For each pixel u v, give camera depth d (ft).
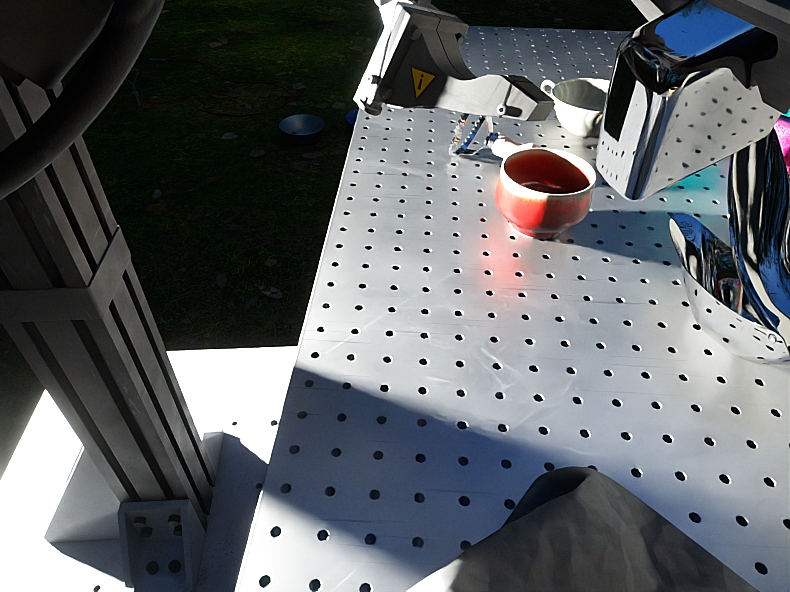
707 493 1.047
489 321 1.377
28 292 1.050
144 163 6.628
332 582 0.923
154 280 5.077
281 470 1.072
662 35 0.535
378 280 1.485
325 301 1.423
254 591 0.911
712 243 1.433
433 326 1.362
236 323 4.676
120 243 1.201
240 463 1.964
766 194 1.222
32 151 0.233
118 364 1.209
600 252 1.586
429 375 1.249
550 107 0.769
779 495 1.046
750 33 0.517
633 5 11.675
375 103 0.936
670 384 1.238
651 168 0.621
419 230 1.654
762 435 1.143
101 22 0.228
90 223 1.079
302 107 7.823
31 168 0.238
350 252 1.572
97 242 1.105
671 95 0.530
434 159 1.969
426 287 1.469
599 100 2.176
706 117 0.582
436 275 1.503
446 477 1.065
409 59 0.822
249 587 0.915
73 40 0.227
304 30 10.249
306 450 1.104
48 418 2.131
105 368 1.257
